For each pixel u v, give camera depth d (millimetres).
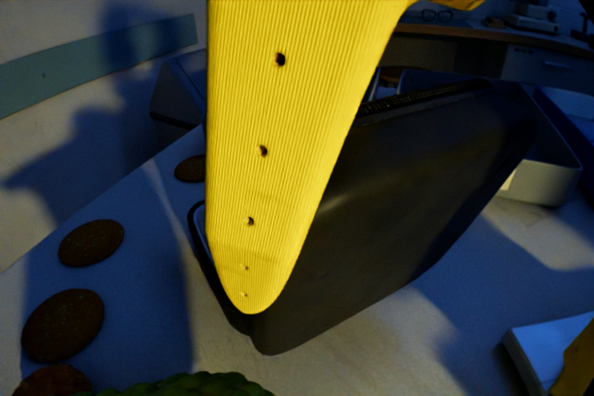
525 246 202
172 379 72
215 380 71
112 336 163
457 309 168
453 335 155
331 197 55
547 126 284
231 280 52
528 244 203
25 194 951
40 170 988
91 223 238
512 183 232
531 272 184
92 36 1049
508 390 129
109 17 1105
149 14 1285
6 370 143
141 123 1389
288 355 153
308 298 83
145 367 149
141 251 217
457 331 157
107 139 1231
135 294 187
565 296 166
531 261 191
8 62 800
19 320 170
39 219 1014
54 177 1043
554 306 162
